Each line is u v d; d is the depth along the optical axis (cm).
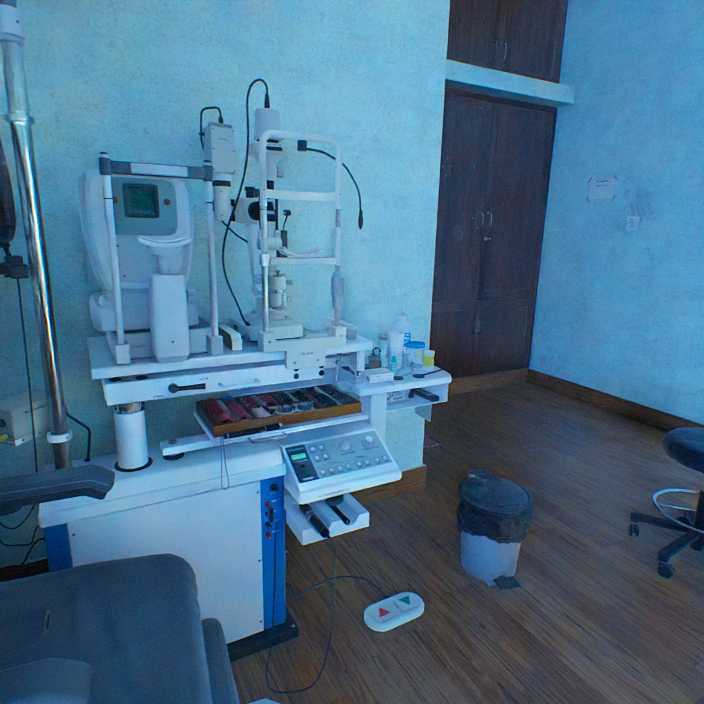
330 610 168.5
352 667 146.9
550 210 391.7
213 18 160.9
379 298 213.7
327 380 155.9
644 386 339.4
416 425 239.1
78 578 100.8
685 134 302.2
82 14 144.9
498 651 153.7
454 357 384.2
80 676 60.0
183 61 159.6
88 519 122.4
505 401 378.6
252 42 167.9
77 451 170.5
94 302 130.8
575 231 374.2
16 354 155.9
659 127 314.9
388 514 225.8
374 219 204.2
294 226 188.9
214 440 136.6
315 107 182.7
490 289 385.9
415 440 240.9
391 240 210.1
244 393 142.1
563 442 307.3
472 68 318.9
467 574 187.7
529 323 414.6
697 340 307.5
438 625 163.3
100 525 124.1
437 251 354.7
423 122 204.9
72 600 95.0
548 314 402.9
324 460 148.7
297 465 145.0
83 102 149.7
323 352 146.2
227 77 166.7
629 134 331.9
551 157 385.1
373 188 200.9
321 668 146.4
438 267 358.2
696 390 310.8
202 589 141.4
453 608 170.7
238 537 143.1
